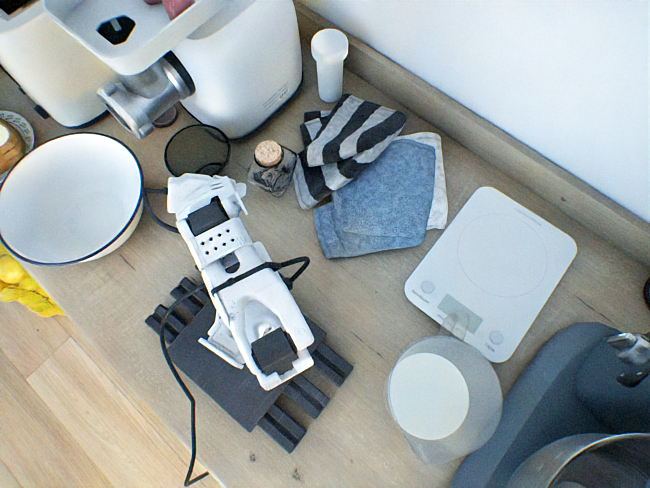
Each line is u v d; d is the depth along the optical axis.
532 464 0.387
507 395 0.525
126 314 0.594
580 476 0.458
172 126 0.706
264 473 0.519
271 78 0.620
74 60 0.608
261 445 0.530
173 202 0.455
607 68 0.450
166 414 0.546
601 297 0.584
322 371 0.531
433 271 0.587
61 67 0.601
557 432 0.493
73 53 0.600
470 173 0.659
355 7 0.640
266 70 0.600
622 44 0.422
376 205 0.581
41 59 0.576
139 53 0.430
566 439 0.396
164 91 0.547
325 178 0.625
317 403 0.522
